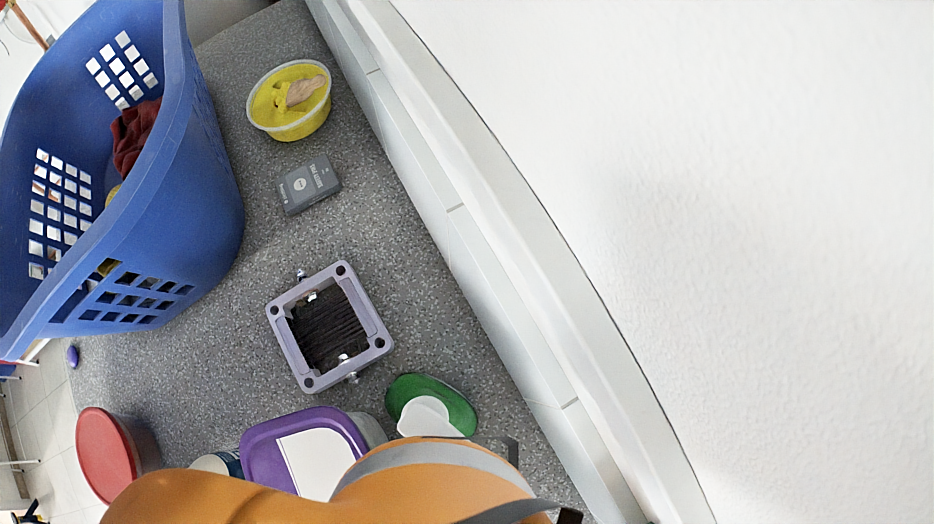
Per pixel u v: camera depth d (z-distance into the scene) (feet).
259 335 1.260
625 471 0.683
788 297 0.185
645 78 0.227
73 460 3.258
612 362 0.438
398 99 0.989
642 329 0.398
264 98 1.439
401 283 1.330
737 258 0.222
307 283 1.249
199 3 1.774
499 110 0.474
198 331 1.252
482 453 0.388
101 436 0.867
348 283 1.254
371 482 0.300
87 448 0.839
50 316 0.524
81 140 1.262
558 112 0.354
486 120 0.530
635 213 0.320
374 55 1.012
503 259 0.818
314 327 1.276
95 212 1.298
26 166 0.830
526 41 0.333
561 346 0.722
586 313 0.456
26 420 3.261
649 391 0.426
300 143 1.499
